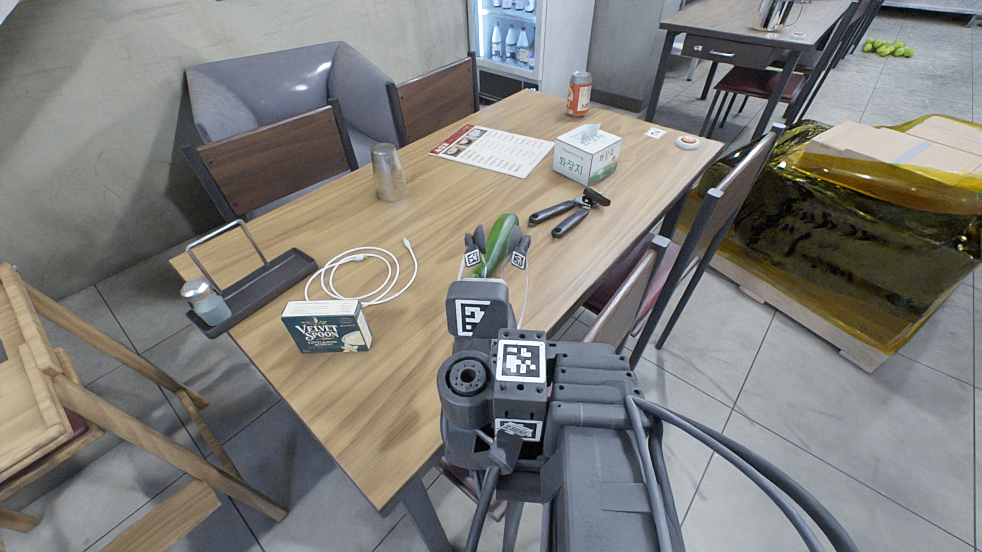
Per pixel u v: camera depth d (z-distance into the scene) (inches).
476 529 9.69
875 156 49.21
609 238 32.13
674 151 42.15
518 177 39.11
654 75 113.82
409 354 24.59
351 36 85.62
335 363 24.24
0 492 26.05
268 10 72.09
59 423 20.67
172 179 72.33
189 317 26.00
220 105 57.13
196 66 66.14
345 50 70.79
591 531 7.45
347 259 30.59
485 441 10.93
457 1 102.41
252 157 37.24
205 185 35.54
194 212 77.48
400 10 91.56
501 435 10.28
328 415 21.85
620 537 7.37
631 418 8.59
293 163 40.22
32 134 57.02
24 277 63.04
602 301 40.75
